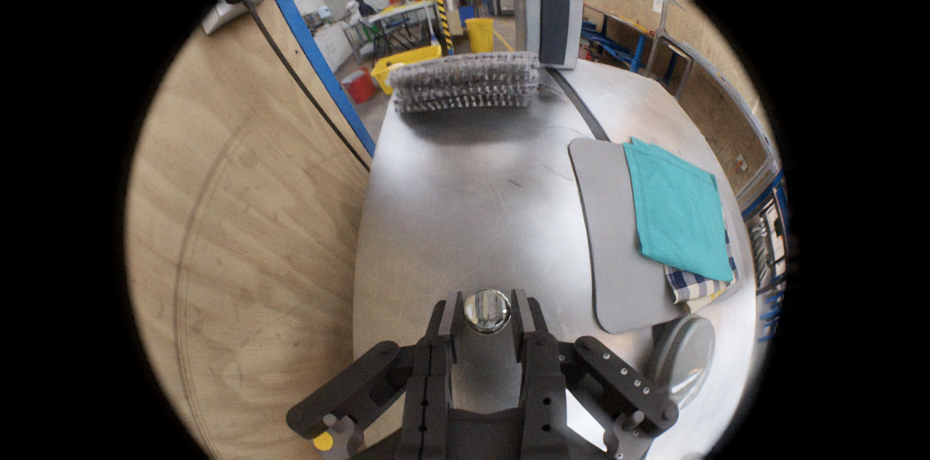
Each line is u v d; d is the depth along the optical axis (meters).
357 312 0.141
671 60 0.603
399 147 0.196
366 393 0.057
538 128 0.181
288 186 0.218
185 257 0.063
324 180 0.299
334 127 0.239
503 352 0.117
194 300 0.066
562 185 0.154
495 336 0.122
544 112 0.189
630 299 0.109
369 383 0.059
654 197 0.126
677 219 0.111
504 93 0.184
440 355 0.071
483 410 0.103
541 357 0.064
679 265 0.098
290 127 0.208
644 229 0.122
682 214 0.109
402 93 0.189
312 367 0.207
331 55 2.193
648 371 0.084
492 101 0.196
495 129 0.186
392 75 0.170
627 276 0.116
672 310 0.096
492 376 0.112
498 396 0.106
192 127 0.051
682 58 0.470
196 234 0.079
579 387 0.062
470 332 0.125
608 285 0.117
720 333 0.063
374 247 0.158
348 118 0.359
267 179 0.180
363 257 0.157
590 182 0.147
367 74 1.455
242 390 0.084
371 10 2.358
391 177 0.182
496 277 0.136
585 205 0.141
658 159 0.136
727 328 0.058
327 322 0.268
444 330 0.086
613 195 0.140
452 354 0.088
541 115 0.188
